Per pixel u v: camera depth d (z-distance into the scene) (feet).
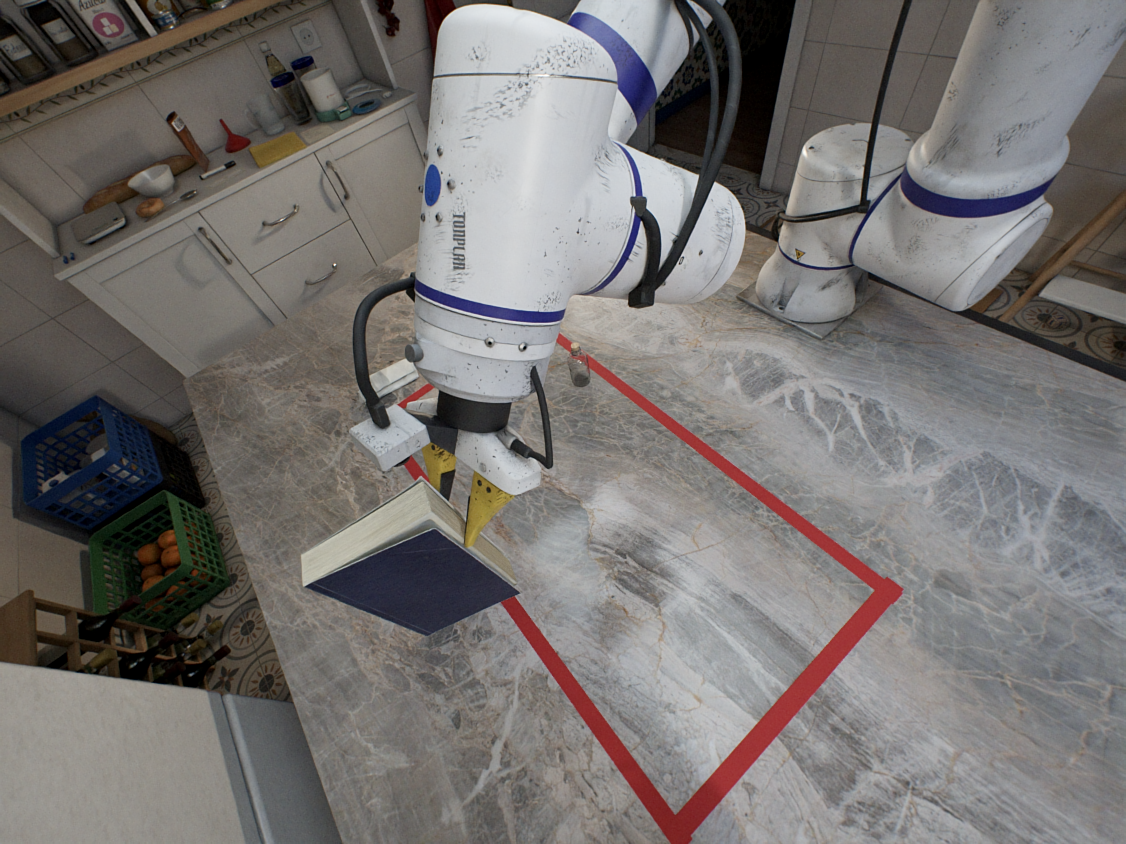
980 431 2.371
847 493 2.318
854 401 2.605
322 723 2.165
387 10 6.053
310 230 5.915
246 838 2.069
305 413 3.388
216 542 5.955
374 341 3.716
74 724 1.760
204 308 5.696
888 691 1.841
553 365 3.197
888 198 2.218
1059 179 5.317
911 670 1.865
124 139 5.372
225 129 5.637
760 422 2.640
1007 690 1.774
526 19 0.676
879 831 1.624
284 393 3.559
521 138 0.735
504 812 1.850
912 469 2.326
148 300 5.298
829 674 1.908
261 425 3.403
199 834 1.892
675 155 9.397
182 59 5.296
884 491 2.290
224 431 3.441
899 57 5.746
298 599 2.550
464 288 0.842
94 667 3.480
